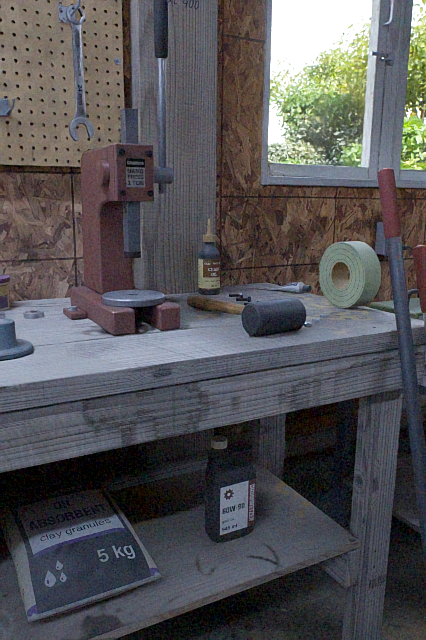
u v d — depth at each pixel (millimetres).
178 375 844
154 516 1278
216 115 1389
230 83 1455
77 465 1466
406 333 1029
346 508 1728
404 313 1029
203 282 1399
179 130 1350
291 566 1112
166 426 860
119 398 812
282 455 1583
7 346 853
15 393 732
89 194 1128
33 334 990
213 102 1378
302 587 1484
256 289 1506
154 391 837
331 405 1864
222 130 1471
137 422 834
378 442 1157
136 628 961
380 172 1036
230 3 1411
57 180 1296
